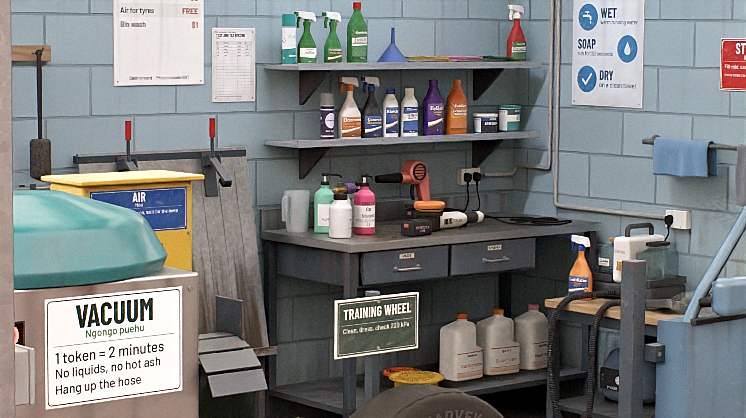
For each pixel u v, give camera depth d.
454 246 7.668
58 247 2.797
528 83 8.575
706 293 5.092
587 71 8.272
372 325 4.434
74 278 2.802
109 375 2.876
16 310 2.762
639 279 5.080
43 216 2.828
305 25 7.662
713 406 5.110
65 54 7.105
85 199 2.950
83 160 7.143
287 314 7.903
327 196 7.658
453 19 8.375
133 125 7.329
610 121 8.188
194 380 2.981
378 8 8.087
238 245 7.557
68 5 7.096
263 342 7.574
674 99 7.893
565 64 8.383
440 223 7.815
